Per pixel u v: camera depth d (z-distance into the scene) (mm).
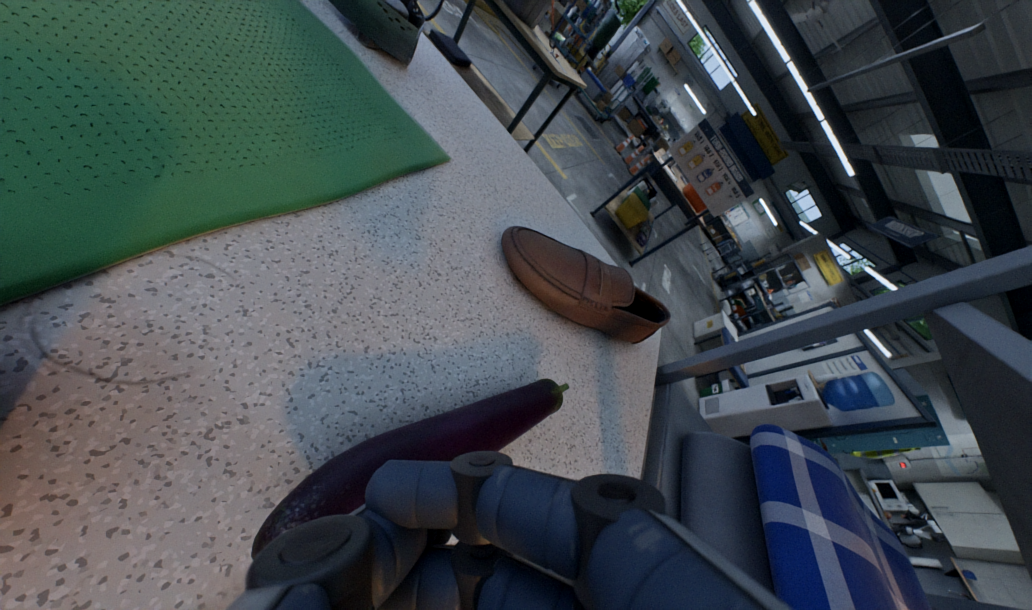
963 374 286
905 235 3534
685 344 3250
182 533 103
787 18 5055
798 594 228
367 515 57
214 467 117
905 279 5963
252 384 139
